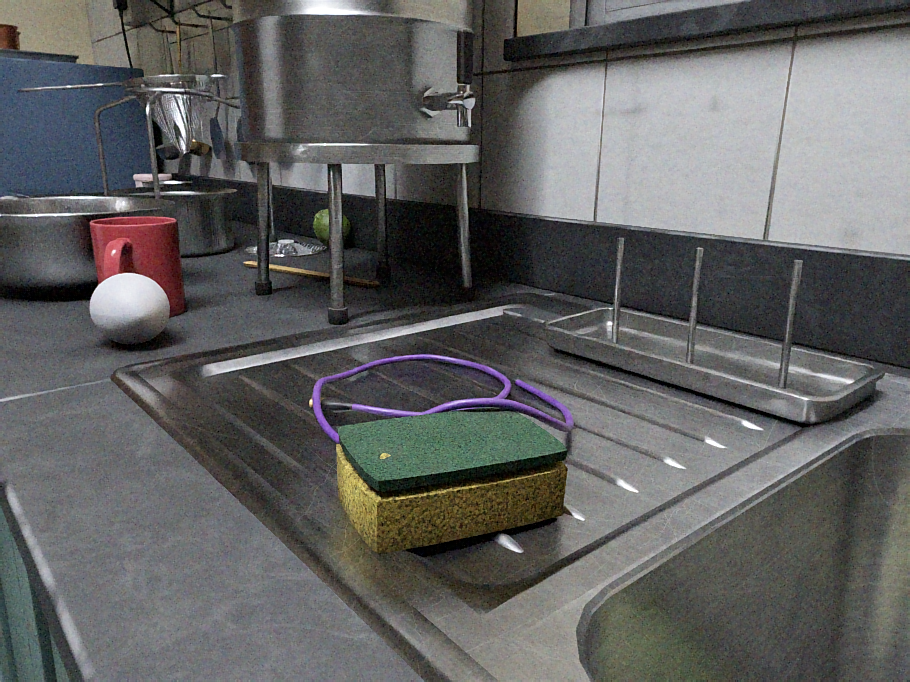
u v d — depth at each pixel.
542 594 0.278
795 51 0.609
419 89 0.660
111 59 2.127
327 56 0.631
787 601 0.400
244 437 0.422
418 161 0.665
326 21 0.623
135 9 1.818
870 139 0.576
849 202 0.595
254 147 0.676
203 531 0.326
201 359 0.572
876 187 0.578
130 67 1.868
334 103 0.641
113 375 0.531
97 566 0.300
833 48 0.586
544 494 0.334
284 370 0.565
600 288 0.794
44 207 0.920
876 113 0.570
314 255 1.111
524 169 0.878
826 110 0.598
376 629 0.260
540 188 0.863
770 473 0.382
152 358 0.582
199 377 0.544
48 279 0.763
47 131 1.690
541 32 0.886
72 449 0.412
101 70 1.735
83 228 0.746
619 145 0.763
